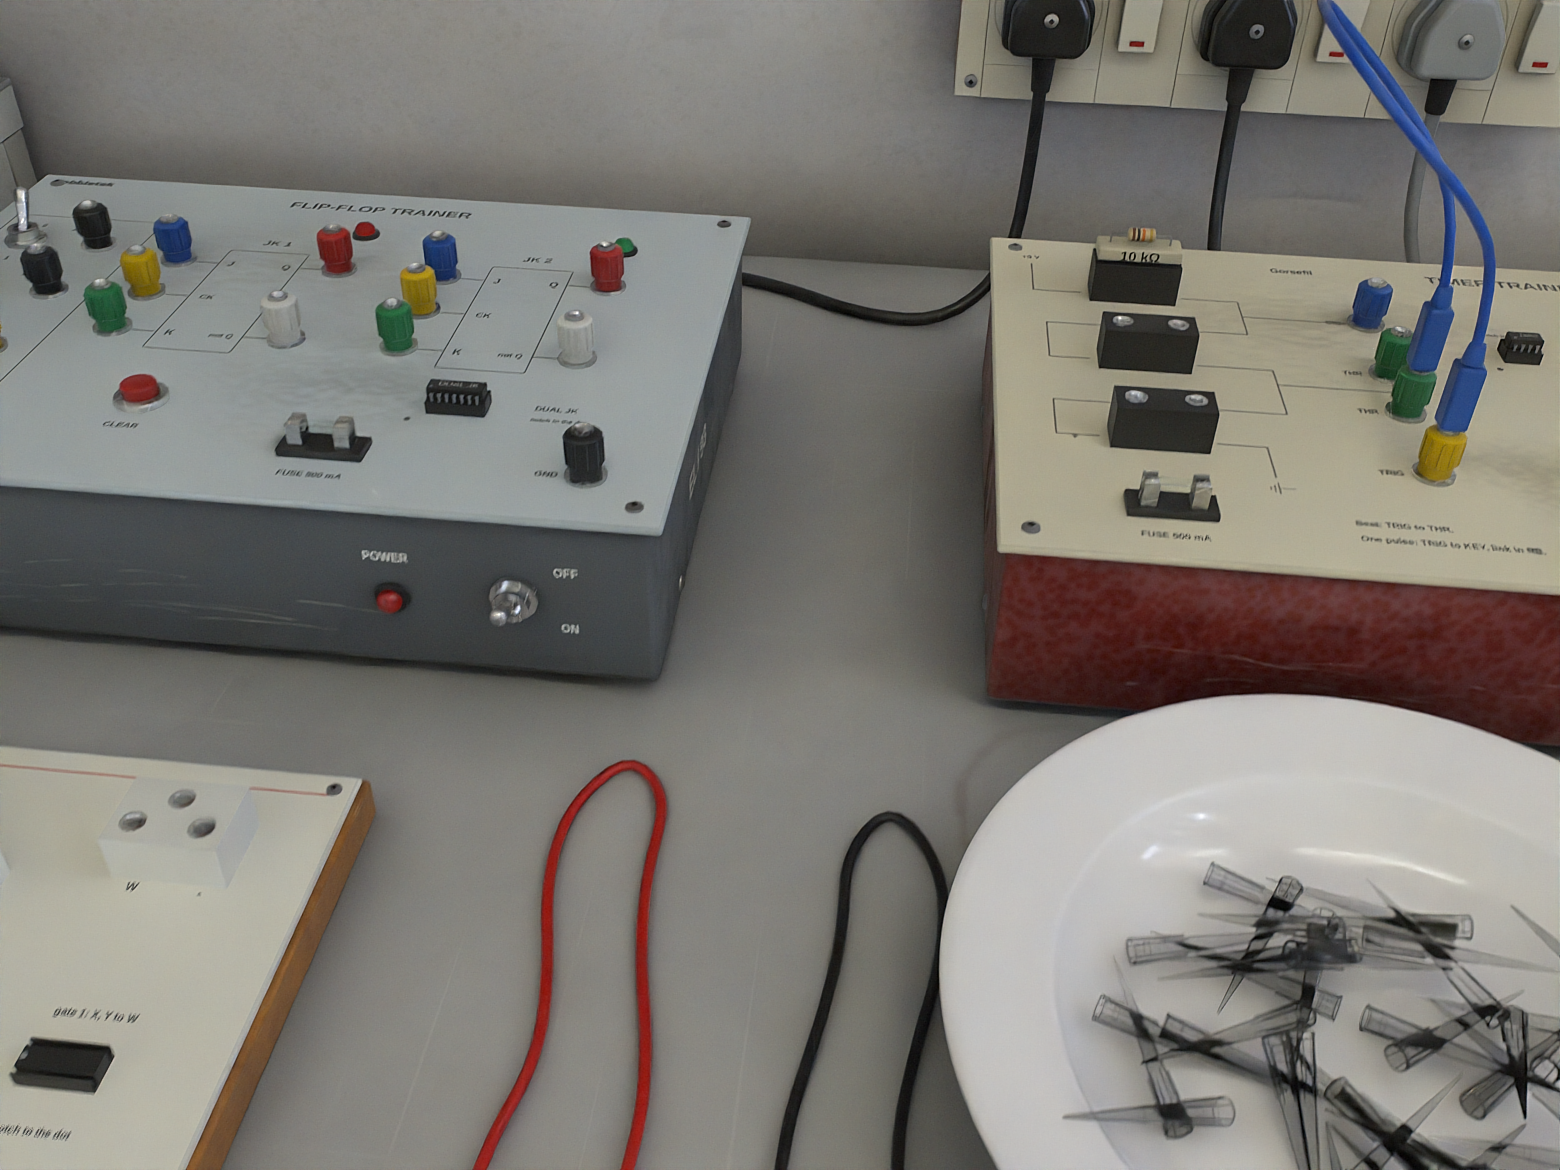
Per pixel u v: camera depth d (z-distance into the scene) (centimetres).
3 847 40.7
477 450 47.1
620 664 47.7
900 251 75.5
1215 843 41.7
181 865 39.3
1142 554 43.3
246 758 45.9
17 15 72.9
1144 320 51.7
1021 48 62.5
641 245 59.3
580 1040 38.0
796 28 69.3
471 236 59.7
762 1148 35.7
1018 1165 31.6
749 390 64.2
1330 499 45.8
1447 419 45.2
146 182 63.3
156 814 39.7
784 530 56.0
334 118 74.4
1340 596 43.7
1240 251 73.6
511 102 72.9
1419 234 72.1
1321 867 41.8
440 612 47.1
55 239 58.7
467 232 59.9
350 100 73.7
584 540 44.8
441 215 61.2
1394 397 49.4
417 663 49.5
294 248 58.5
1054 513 44.9
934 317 68.7
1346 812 42.1
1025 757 46.5
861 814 44.5
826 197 74.2
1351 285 57.6
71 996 36.9
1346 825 42.0
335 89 73.5
